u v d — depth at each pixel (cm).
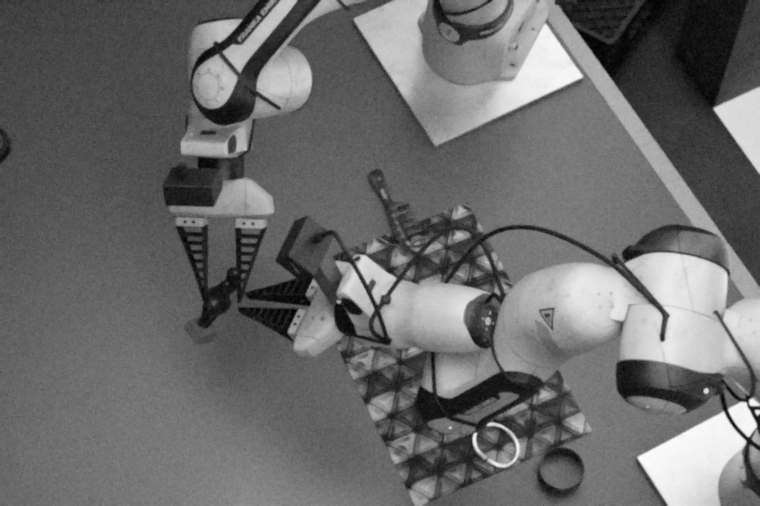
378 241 277.5
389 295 231.3
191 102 247.6
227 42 232.3
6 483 259.1
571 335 207.5
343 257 276.2
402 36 293.6
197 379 266.9
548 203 281.1
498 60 285.9
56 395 265.4
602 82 291.7
